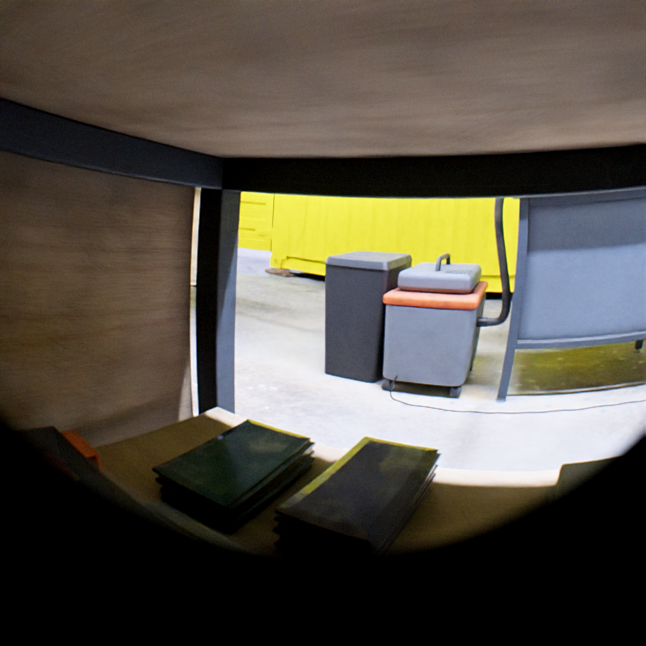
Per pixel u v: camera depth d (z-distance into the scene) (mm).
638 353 1298
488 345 1959
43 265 302
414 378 1389
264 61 158
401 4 108
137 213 423
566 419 926
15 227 282
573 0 93
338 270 1718
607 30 106
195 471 217
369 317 1605
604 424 795
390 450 265
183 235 483
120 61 164
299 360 1800
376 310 1600
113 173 383
